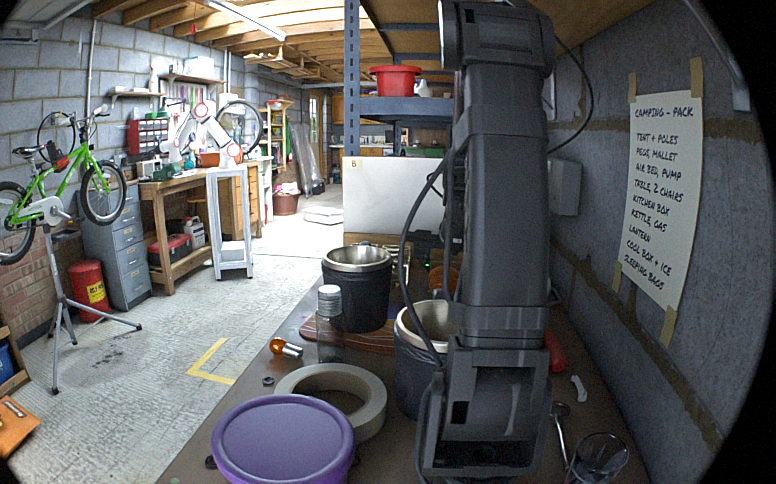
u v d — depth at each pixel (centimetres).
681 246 24.6
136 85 273.7
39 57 158.8
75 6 128.0
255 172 411.6
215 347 206.1
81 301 212.7
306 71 537.8
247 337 219.9
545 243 20.9
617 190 39.5
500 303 21.0
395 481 26.9
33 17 117.8
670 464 18.9
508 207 21.5
